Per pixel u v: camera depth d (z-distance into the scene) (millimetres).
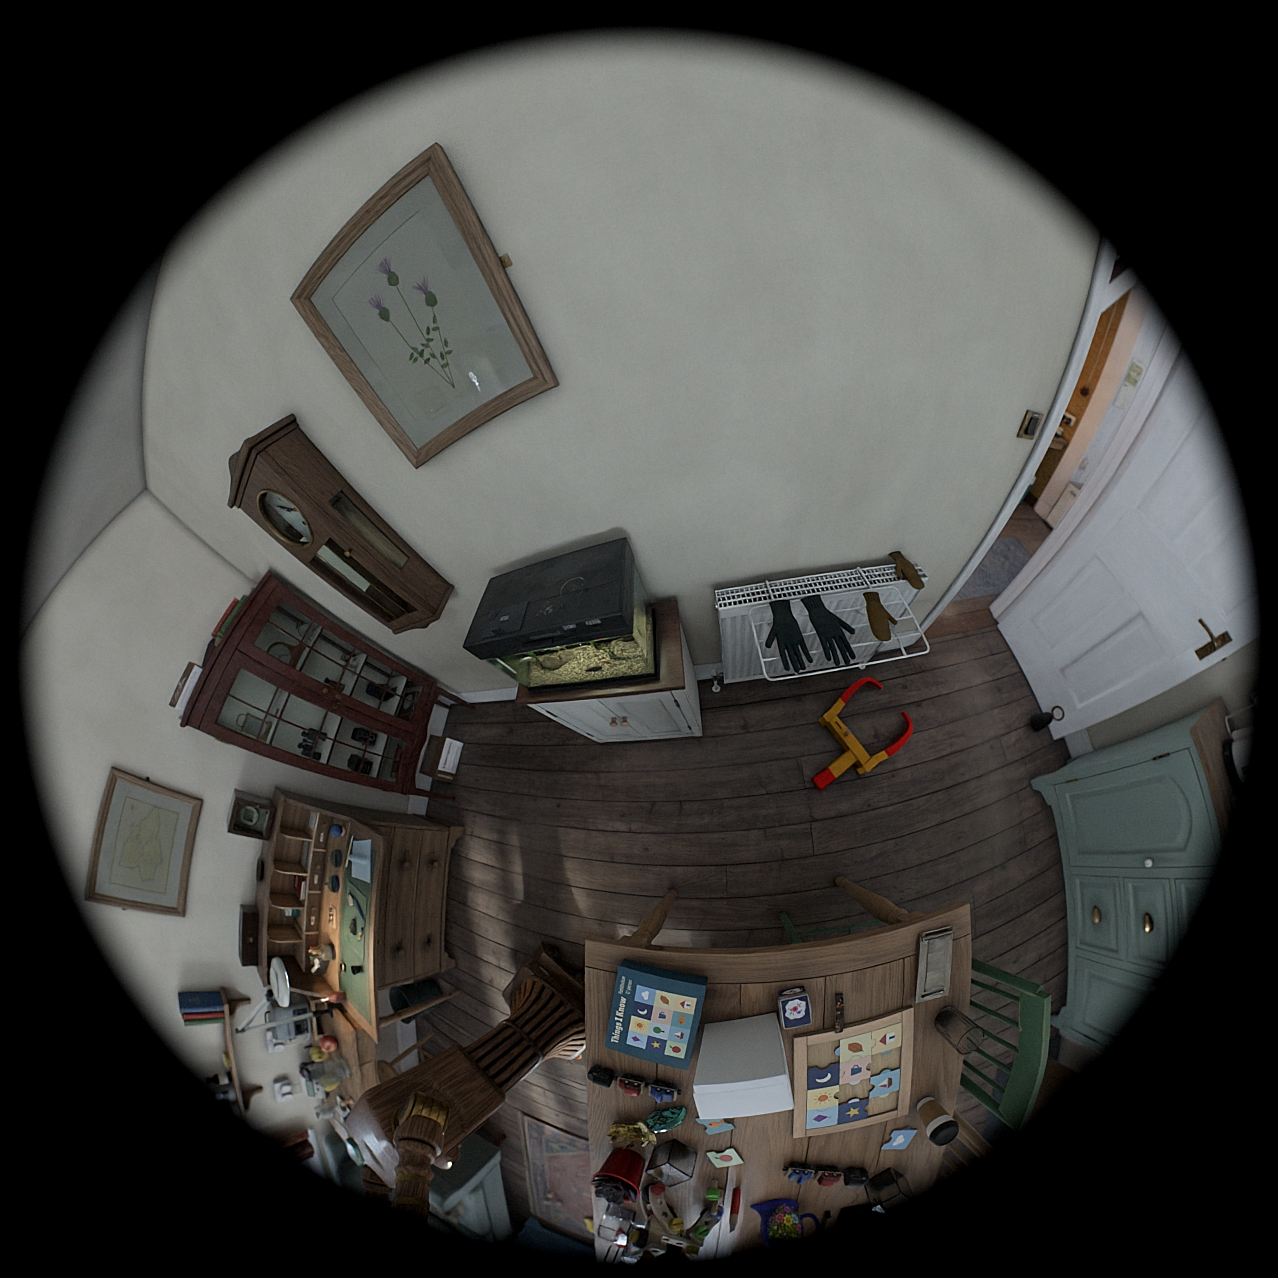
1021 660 844
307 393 271
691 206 139
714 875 1003
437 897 1065
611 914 1006
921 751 949
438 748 1627
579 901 1071
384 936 687
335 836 733
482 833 1386
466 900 1164
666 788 1281
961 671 1026
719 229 169
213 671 414
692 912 934
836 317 258
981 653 1009
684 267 233
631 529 734
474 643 647
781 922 803
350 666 1134
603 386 424
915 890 654
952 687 1014
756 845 1022
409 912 872
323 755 895
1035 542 1074
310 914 519
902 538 674
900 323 223
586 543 774
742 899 910
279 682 694
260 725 636
